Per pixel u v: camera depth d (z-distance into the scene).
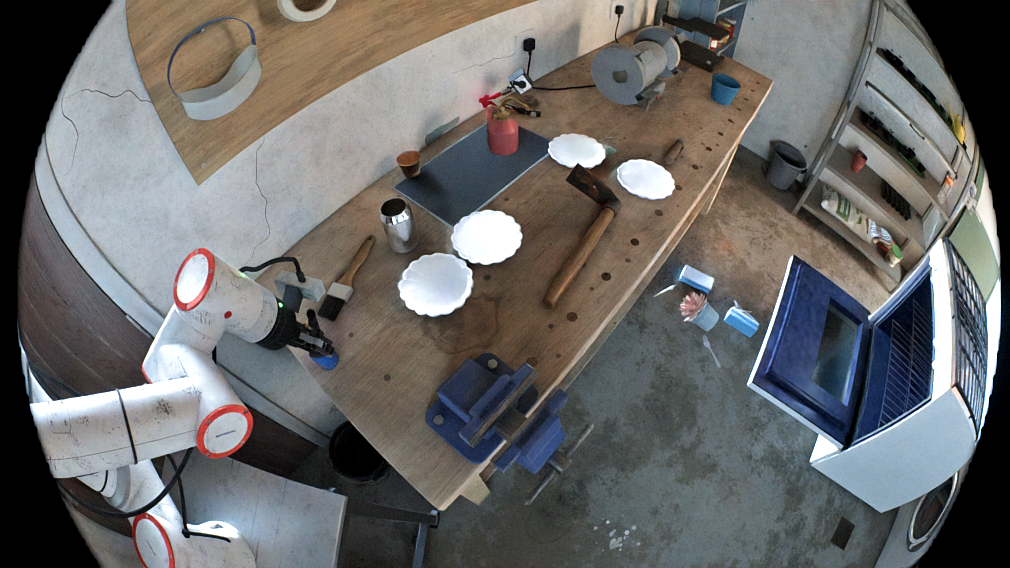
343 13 0.617
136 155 0.447
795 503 1.281
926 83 0.980
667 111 1.168
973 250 1.112
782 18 1.634
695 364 1.664
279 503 0.555
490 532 1.326
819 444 1.350
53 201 0.286
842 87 1.636
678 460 1.446
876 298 1.814
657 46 1.076
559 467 0.576
